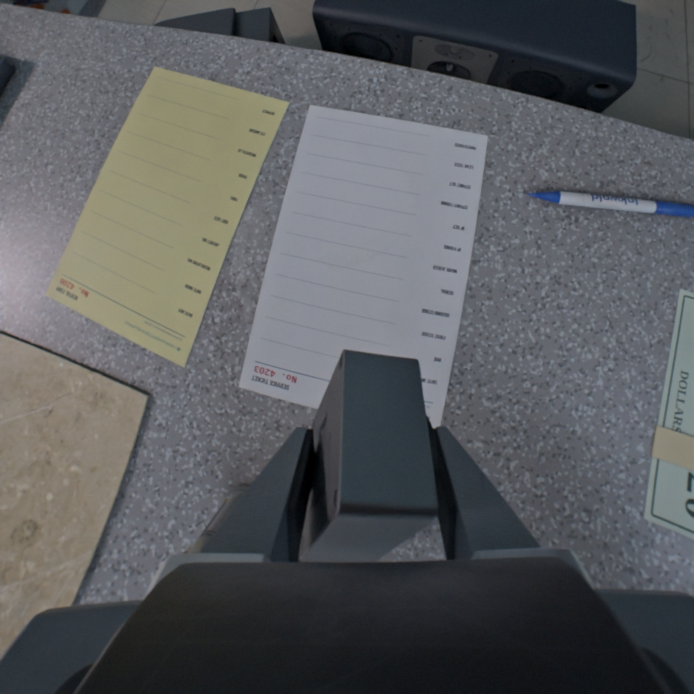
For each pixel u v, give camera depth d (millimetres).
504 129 279
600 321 239
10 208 279
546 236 257
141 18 1501
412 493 74
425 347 240
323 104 290
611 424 221
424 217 263
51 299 257
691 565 199
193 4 1503
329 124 285
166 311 252
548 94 1182
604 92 1080
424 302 248
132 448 226
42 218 275
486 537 68
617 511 207
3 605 205
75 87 308
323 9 1076
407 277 253
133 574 208
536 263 252
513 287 249
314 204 269
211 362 242
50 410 233
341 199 269
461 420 227
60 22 331
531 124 280
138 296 255
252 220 268
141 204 274
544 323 241
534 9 1044
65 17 332
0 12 339
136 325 250
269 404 234
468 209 264
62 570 208
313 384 236
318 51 304
